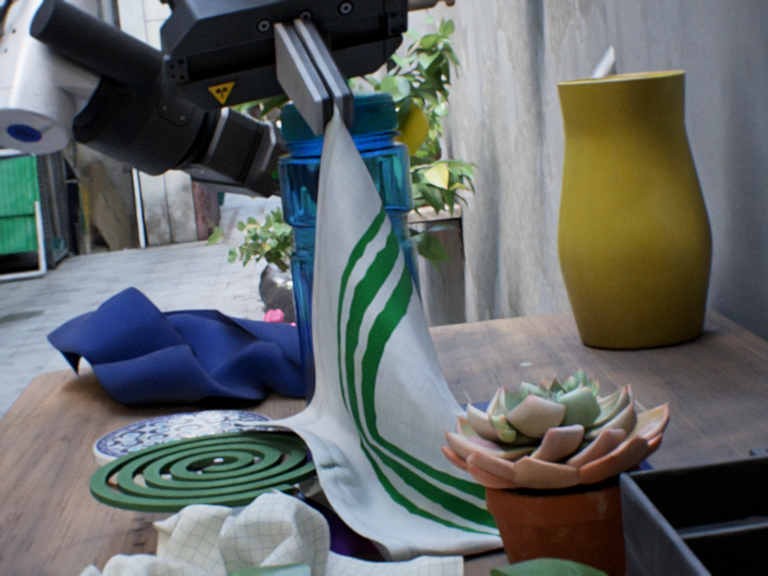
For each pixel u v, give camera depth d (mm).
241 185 1130
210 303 6961
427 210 2770
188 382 902
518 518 531
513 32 1897
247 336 979
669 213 928
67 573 631
